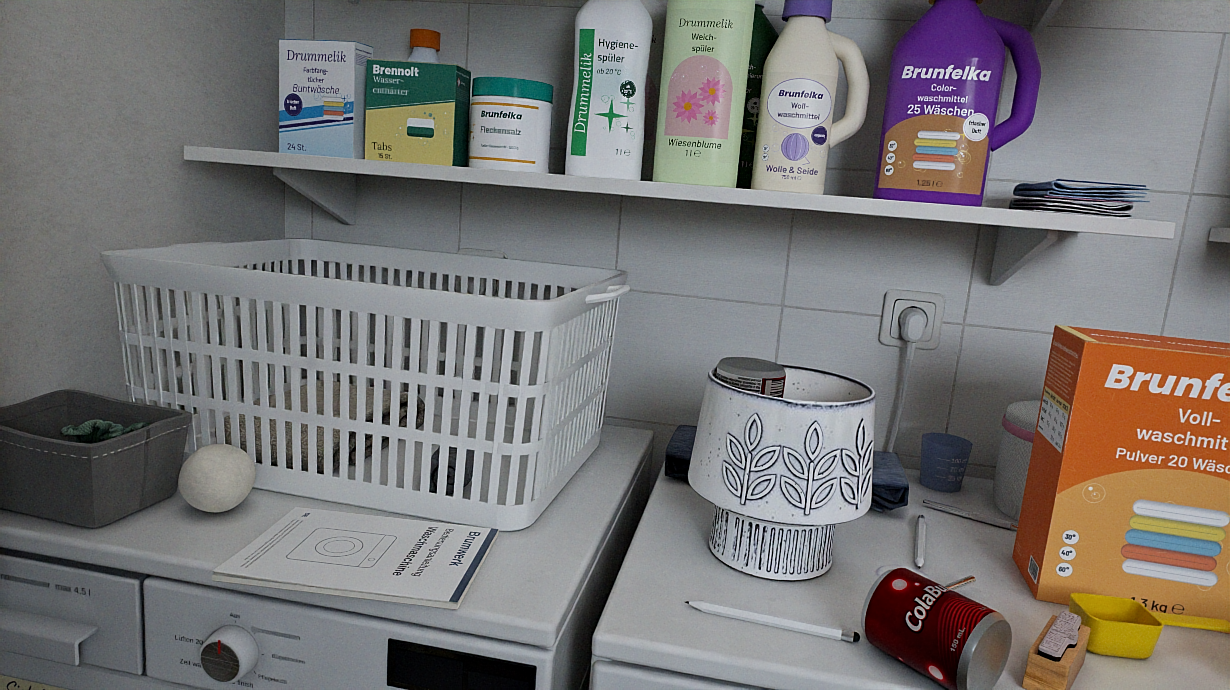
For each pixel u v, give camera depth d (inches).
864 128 43.40
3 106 31.73
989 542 34.61
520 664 25.61
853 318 45.20
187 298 38.46
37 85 33.07
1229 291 41.38
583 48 38.73
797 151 37.54
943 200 36.05
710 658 24.52
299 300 31.54
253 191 47.59
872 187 43.83
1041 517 30.17
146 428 30.15
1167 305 42.06
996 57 34.86
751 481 28.16
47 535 28.71
